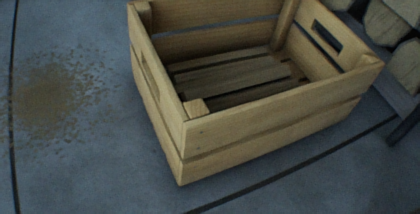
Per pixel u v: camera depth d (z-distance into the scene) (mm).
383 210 455
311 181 480
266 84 565
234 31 595
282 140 471
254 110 342
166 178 452
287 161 501
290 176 482
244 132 377
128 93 551
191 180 427
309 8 555
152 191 434
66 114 497
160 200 427
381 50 532
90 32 653
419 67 409
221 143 372
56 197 400
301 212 441
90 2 735
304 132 494
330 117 500
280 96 353
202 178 460
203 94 509
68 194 407
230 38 606
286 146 521
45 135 465
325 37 771
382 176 502
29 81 535
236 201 442
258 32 630
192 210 426
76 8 711
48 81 542
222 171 473
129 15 446
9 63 558
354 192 474
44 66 566
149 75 427
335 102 453
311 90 373
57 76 553
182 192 440
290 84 569
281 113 385
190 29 704
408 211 457
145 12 436
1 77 530
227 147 399
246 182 465
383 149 545
